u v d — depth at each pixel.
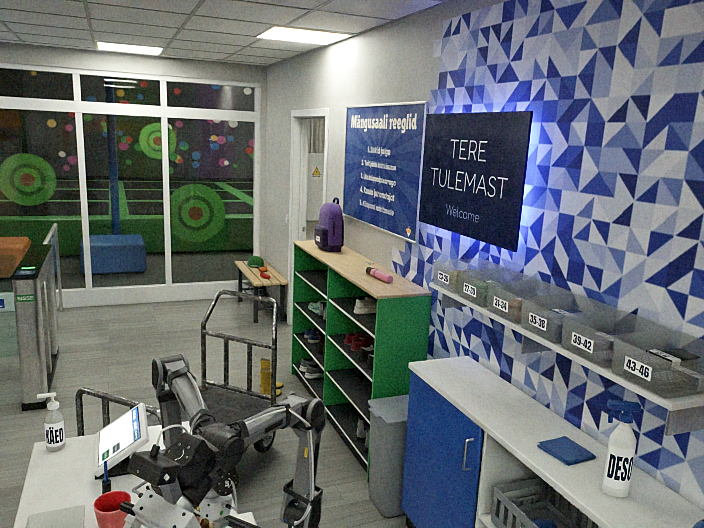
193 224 6.592
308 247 4.342
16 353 5.007
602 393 2.131
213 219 6.661
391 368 3.264
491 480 2.326
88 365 4.822
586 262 2.174
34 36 5.026
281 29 3.982
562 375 2.318
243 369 4.872
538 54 2.371
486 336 2.786
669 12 1.819
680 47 1.789
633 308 1.987
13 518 2.962
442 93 3.063
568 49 2.217
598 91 2.089
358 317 3.522
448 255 3.073
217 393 3.758
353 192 4.232
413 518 2.844
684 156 1.789
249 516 1.649
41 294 4.372
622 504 1.786
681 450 1.844
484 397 2.468
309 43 4.616
